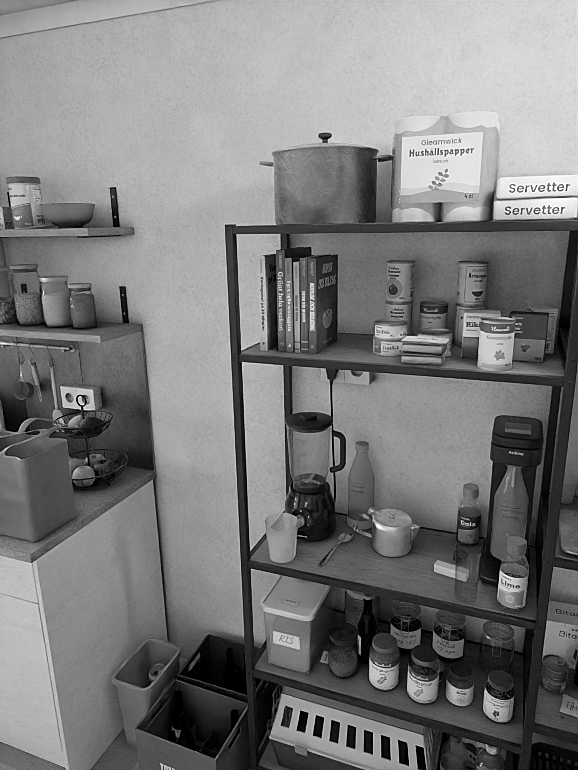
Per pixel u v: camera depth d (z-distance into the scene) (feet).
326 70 5.229
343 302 5.740
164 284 6.442
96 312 6.889
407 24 4.895
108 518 6.402
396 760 5.502
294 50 5.284
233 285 4.715
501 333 4.120
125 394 7.014
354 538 5.794
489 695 5.096
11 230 6.075
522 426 4.788
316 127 5.392
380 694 5.454
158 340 6.669
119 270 6.612
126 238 6.466
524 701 5.351
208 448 6.810
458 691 5.246
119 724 6.926
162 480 7.196
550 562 4.353
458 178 4.169
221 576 7.255
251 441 6.565
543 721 4.817
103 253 6.632
